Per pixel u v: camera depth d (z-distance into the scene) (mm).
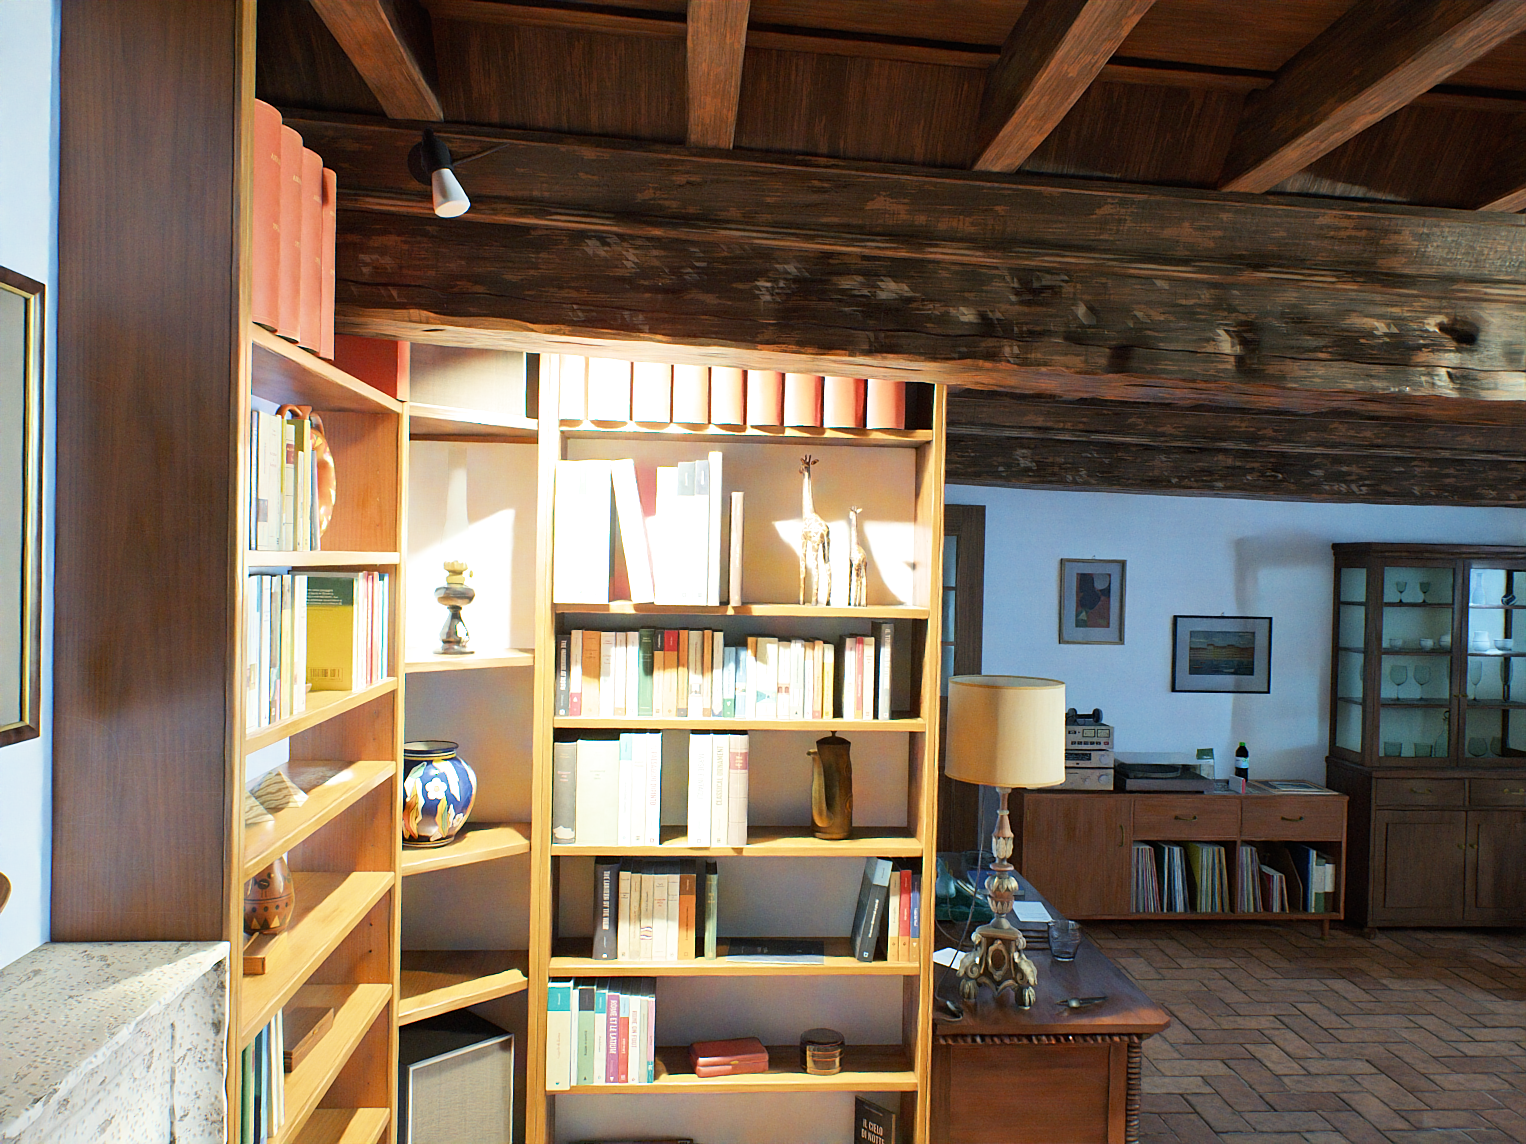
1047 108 1560
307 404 2077
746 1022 2677
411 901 2618
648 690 2489
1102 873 5578
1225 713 6072
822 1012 2689
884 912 2585
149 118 1376
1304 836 5647
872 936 2516
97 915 1388
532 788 2440
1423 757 5809
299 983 1662
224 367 1388
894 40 1637
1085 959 3059
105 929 1389
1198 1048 4398
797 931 2682
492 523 2617
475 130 1766
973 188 1829
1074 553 6000
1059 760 2684
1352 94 1480
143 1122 1262
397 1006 2230
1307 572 6091
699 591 2433
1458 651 5811
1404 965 5377
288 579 1637
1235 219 1863
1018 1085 2677
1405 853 5720
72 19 1368
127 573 1384
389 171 1794
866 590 2513
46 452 1358
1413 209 1863
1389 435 4124
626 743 2458
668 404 2441
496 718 2625
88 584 1381
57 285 1374
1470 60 1357
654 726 2459
